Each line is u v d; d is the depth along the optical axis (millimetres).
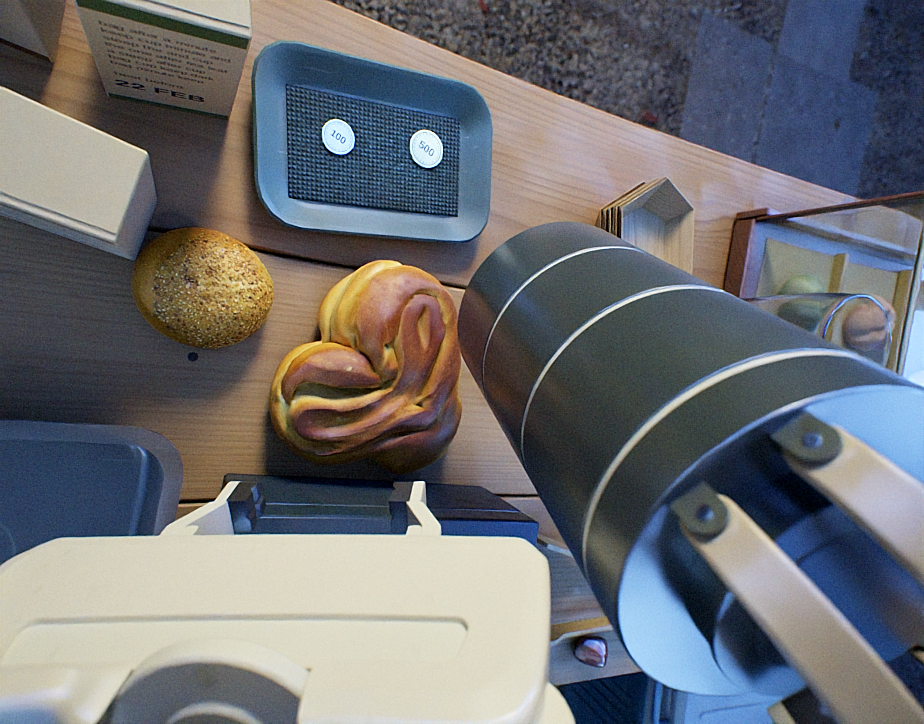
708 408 172
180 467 317
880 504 142
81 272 337
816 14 1851
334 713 159
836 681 137
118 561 216
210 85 307
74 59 329
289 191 377
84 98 332
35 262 328
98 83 334
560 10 1456
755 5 1744
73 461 340
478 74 436
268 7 369
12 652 188
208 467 375
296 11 376
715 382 179
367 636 183
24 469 331
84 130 228
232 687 164
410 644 180
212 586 202
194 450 370
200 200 360
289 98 373
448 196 428
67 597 202
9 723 161
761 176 581
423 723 156
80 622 195
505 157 452
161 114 348
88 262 338
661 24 1604
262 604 193
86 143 229
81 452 342
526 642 176
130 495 354
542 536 492
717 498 159
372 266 382
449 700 160
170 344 359
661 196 474
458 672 168
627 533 174
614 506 181
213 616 192
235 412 379
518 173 459
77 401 341
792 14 1807
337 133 386
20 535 334
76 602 200
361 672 169
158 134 348
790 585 142
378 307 366
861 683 136
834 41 1899
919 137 2149
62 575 212
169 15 239
